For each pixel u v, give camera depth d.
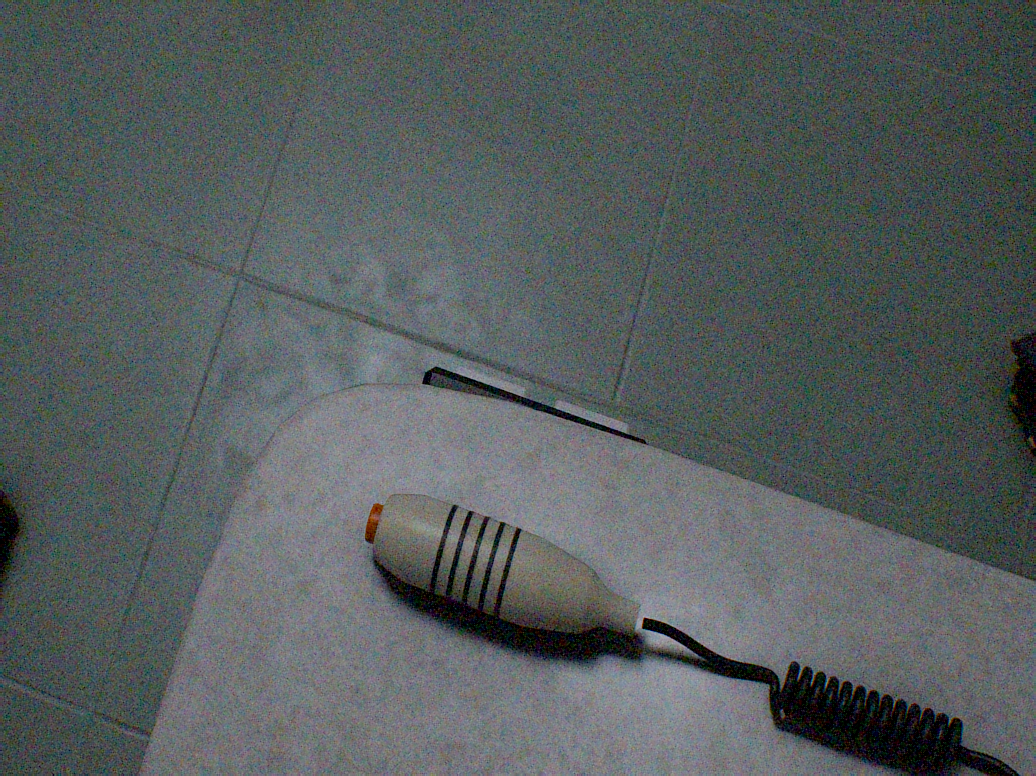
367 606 0.606
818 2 1.490
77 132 1.490
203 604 0.610
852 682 0.590
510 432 0.622
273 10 1.516
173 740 0.596
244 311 1.432
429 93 1.483
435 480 0.619
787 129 1.456
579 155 1.459
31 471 1.400
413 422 0.626
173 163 1.476
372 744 0.592
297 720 0.596
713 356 1.399
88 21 1.522
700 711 0.589
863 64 1.470
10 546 1.383
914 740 0.583
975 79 1.460
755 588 0.601
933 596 0.597
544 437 0.621
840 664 0.592
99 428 1.408
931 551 0.602
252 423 1.403
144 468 1.396
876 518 1.352
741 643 0.596
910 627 0.594
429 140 1.470
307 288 1.435
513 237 1.439
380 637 0.603
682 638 0.584
